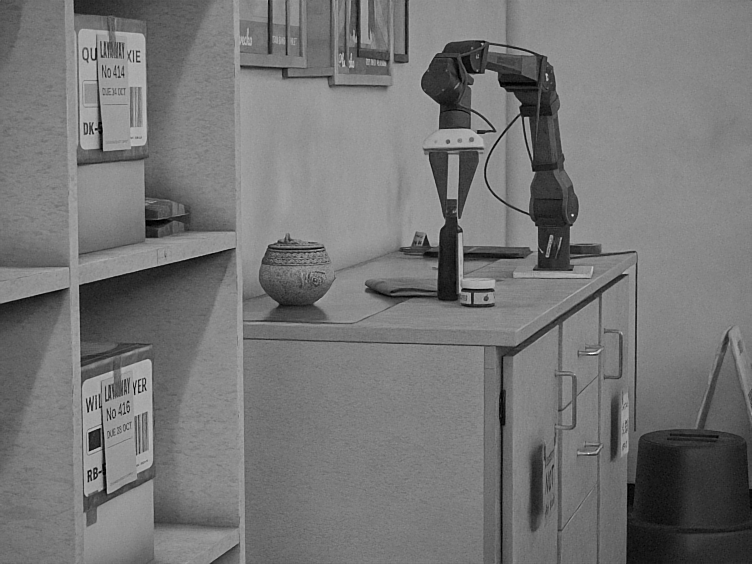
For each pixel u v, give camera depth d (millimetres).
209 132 2103
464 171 3376
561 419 3459
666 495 4718
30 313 1688
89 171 1820
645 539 4707
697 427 5271
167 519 2159
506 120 5733
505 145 5726
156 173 2123
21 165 1677
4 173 1682
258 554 3069
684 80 5590
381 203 4313
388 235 4381
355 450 3011
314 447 3028
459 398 2961
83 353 1899
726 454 4705
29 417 1698
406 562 3008
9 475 1709
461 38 5096
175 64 2105
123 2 2114
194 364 2133
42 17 1659
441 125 3403
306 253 3244
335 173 3943
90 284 2156
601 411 3948
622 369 4261
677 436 4837
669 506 4714
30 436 1700
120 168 1894
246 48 3348
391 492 3003
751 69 5539
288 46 3572
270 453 3048
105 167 1858
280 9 3532
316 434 3025
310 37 3733
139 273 2139
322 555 3042
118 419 1887
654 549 4690
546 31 5678
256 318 3088
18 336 1694
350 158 4052
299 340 3019
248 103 3391
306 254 3244
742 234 5590
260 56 3400
